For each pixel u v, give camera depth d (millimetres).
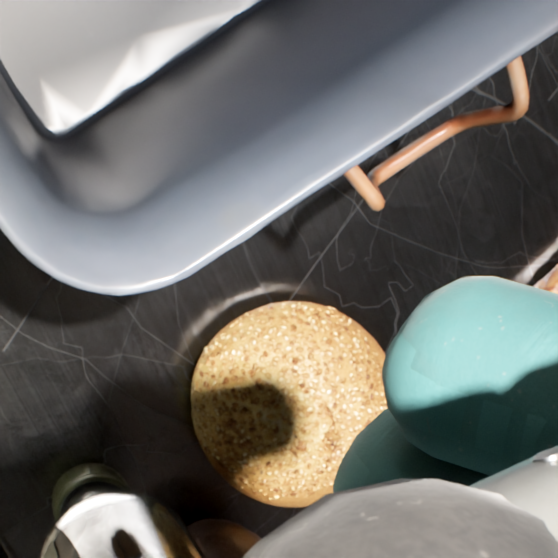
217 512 510
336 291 491
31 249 320
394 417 154
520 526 77
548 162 493
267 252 479
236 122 355
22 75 434
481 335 145
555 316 145
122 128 407
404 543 74
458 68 333
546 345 143
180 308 479
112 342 477
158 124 386
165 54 442
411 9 355
